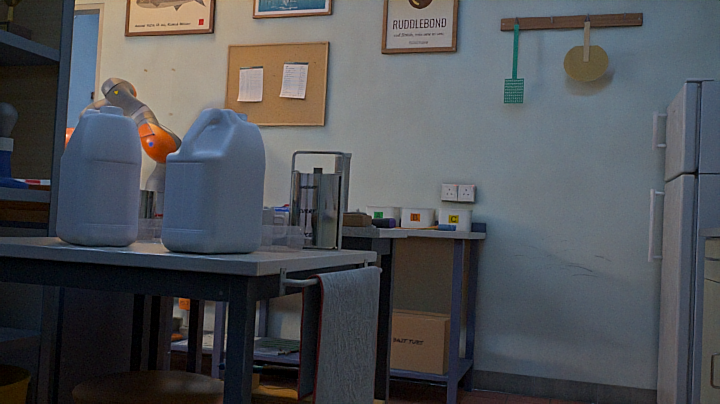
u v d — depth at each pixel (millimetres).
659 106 3322
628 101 3365
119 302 1997
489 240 3531
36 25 1782
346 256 1526
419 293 3626
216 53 4063
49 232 1692
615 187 3363
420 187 3654
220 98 4040
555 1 3494
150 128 3510
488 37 3587
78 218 1267
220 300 1152
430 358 3084
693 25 3295
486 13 3596
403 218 3467
